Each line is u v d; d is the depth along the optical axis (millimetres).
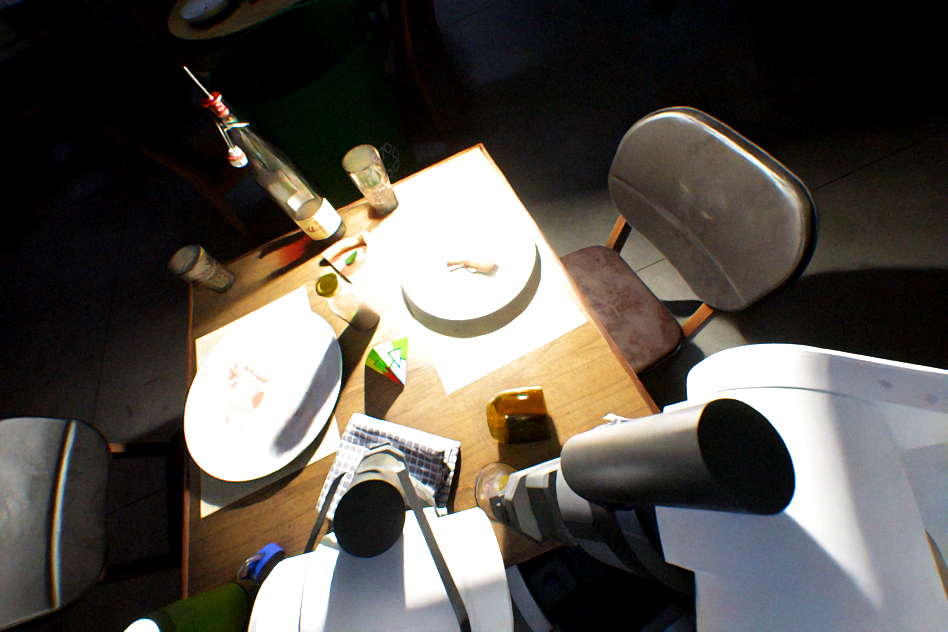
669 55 1875
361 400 590
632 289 874
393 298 666
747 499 95
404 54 1522
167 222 2207
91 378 1773
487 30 2360
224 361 676
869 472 108
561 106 1886
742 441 103
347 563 166
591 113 1815
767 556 107
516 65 2126
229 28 1402
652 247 1416
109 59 2414
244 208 2099
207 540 545
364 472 185
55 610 617
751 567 109
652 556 160
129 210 2360
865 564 96
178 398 1603
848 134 1444
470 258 631
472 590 160
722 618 110
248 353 674
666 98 1747
